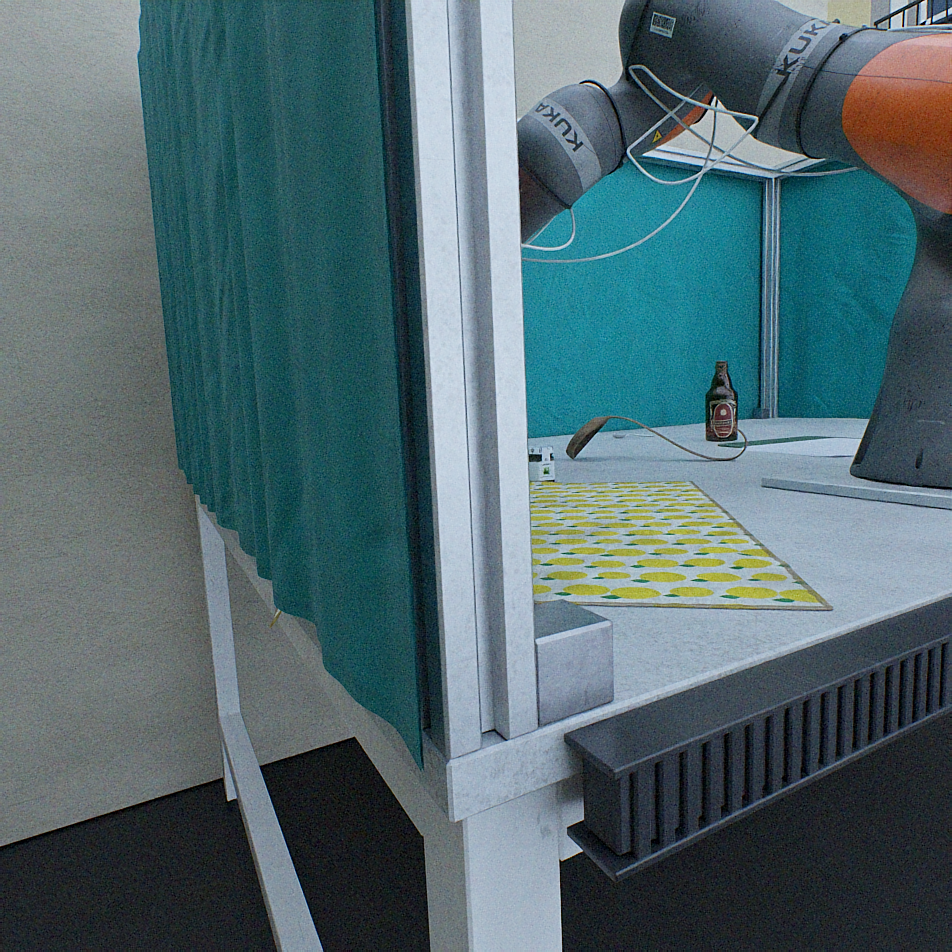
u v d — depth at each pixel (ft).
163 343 4.600
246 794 3.647
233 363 1.746
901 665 1.024
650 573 1.445
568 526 1.982
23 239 4.152
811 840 4.140
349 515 0.859
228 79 1.402
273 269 1.181
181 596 4.807
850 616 1.142
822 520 1.921
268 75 1.103
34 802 4.456
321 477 0.944
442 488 0.708
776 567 1.434
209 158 1.726
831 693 0.925
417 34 0.649
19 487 4.257
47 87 4.144
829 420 6.399
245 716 5.118
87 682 4.552
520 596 0.770
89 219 4.317
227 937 3.595
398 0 0.658
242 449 1.767
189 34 1.961
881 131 2.143
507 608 0.763
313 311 0.902
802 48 2.378
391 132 0.728
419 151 0.661
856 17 8.110
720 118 7.103
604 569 1.494
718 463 3.394
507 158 0.710
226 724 4.458
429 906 0.947
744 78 2.514
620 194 6.121
